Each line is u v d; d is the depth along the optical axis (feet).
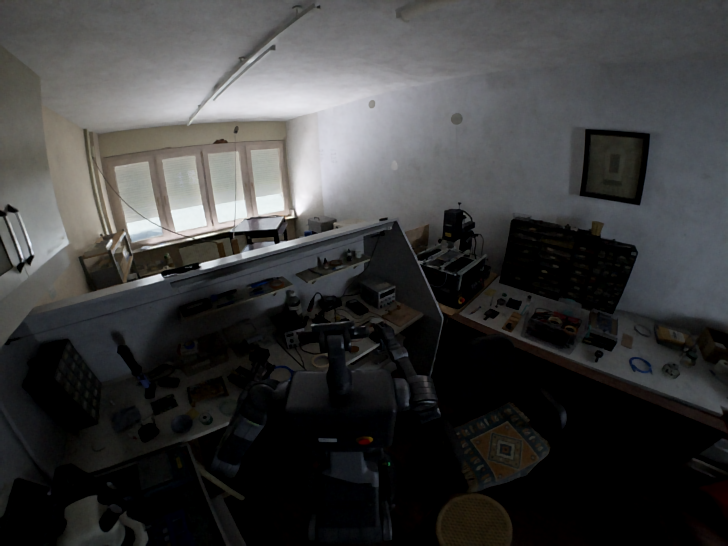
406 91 7.497
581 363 3.057
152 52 3.109
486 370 3.438
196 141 10.863
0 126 1.302
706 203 2.361
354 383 1.974
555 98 4.338
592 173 4.189
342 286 6.155
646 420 1.760
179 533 1.077
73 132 5.371
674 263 3.019
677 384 1.872
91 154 6.976
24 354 1.751
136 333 3.287
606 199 4.040
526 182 5.553
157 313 3.508
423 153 7.772
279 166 14.266
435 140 7.295
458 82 6.081
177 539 1.019
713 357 1.879
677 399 1.686
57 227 2.610
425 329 5.306
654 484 1.589
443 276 5.778
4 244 1.342
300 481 3.236
